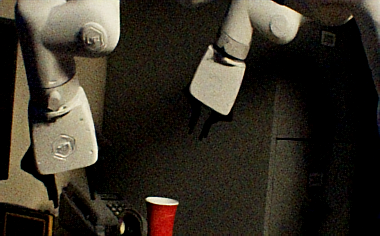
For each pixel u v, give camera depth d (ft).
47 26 3.354
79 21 3.321
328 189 6.789
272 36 4.928
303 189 6.439
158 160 6.786
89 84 7.120
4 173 5.500
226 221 6.256
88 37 3.334
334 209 6.912
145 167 6.891
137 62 6.998
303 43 6.233
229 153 6.255
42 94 3.540
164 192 6.726
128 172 7.035
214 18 6.403
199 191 6.458
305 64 6.287
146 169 6.882
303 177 6.422
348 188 7.096
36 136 3.682
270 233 6.086
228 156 6.261
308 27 6.273
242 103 6.181
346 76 6.872
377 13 3.132
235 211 6.197
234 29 5.005
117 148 7.142
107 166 7.226
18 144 6.529
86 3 3.330
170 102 6.710
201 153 6.455
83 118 3.683
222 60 5.112
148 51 6.908
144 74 6.934
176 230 6.619
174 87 6.683
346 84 6.886
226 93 5.158
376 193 19.429
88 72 7.097
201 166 6.451
